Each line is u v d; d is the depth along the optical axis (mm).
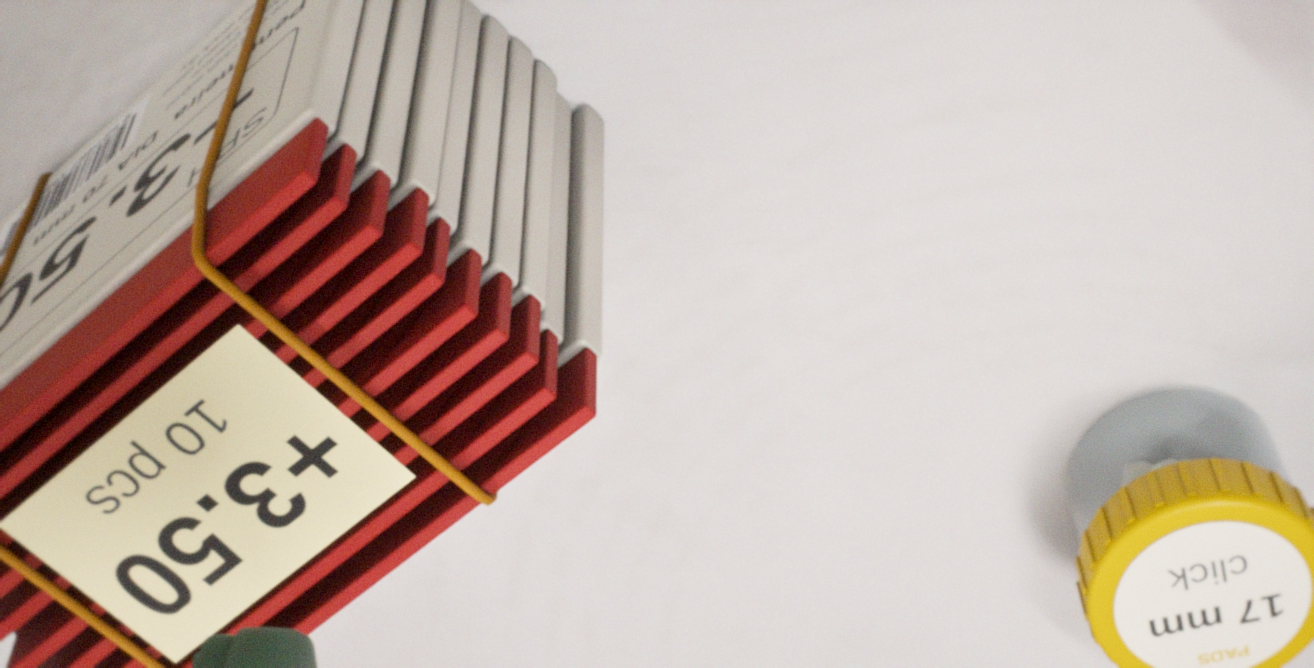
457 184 320
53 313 322
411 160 311
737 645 432
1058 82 375
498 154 339
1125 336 399
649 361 401
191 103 346
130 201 333
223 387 303
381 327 301
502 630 430
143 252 311
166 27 370
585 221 345
